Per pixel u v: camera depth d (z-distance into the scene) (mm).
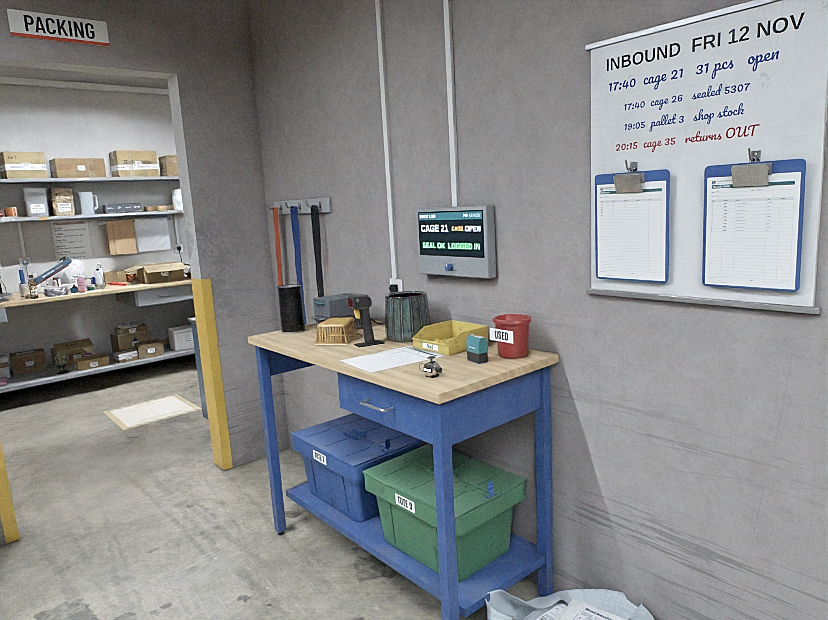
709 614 1733
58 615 2215
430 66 2235
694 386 1659
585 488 2002
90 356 5218
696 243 1578
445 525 1745
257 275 3411
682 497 1740
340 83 2678
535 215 1979
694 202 1565
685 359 1667
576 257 1884
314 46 2785
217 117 3167
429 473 2169
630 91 1648
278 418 3595
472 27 2053
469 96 2113
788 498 1517
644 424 1796
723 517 1655
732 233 1487
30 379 4882
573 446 2012
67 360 5238
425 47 2239
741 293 1512
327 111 2789
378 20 2392
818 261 1384
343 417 2801
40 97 5167
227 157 3225
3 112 5006
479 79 2067
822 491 1455
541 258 1988
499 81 2003
